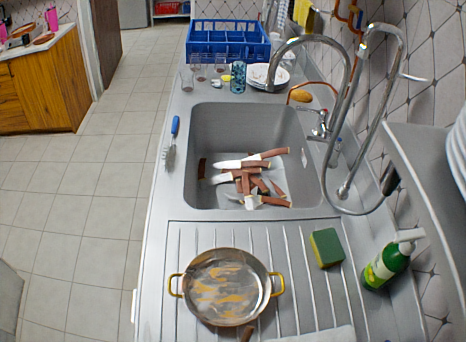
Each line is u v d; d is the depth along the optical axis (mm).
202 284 590
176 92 1123
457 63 373
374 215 695
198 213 727
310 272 624
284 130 1171
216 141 1215
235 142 1223
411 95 545
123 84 2871
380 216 663
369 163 746
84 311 1250
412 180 219
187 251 655
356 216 738
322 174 703
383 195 584
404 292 508
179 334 508
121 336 1187
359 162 683
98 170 1992
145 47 3599
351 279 610
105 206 1773
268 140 1223
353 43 811
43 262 1413
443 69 419
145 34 3987
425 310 432
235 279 603
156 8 4076
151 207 732
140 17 4000
